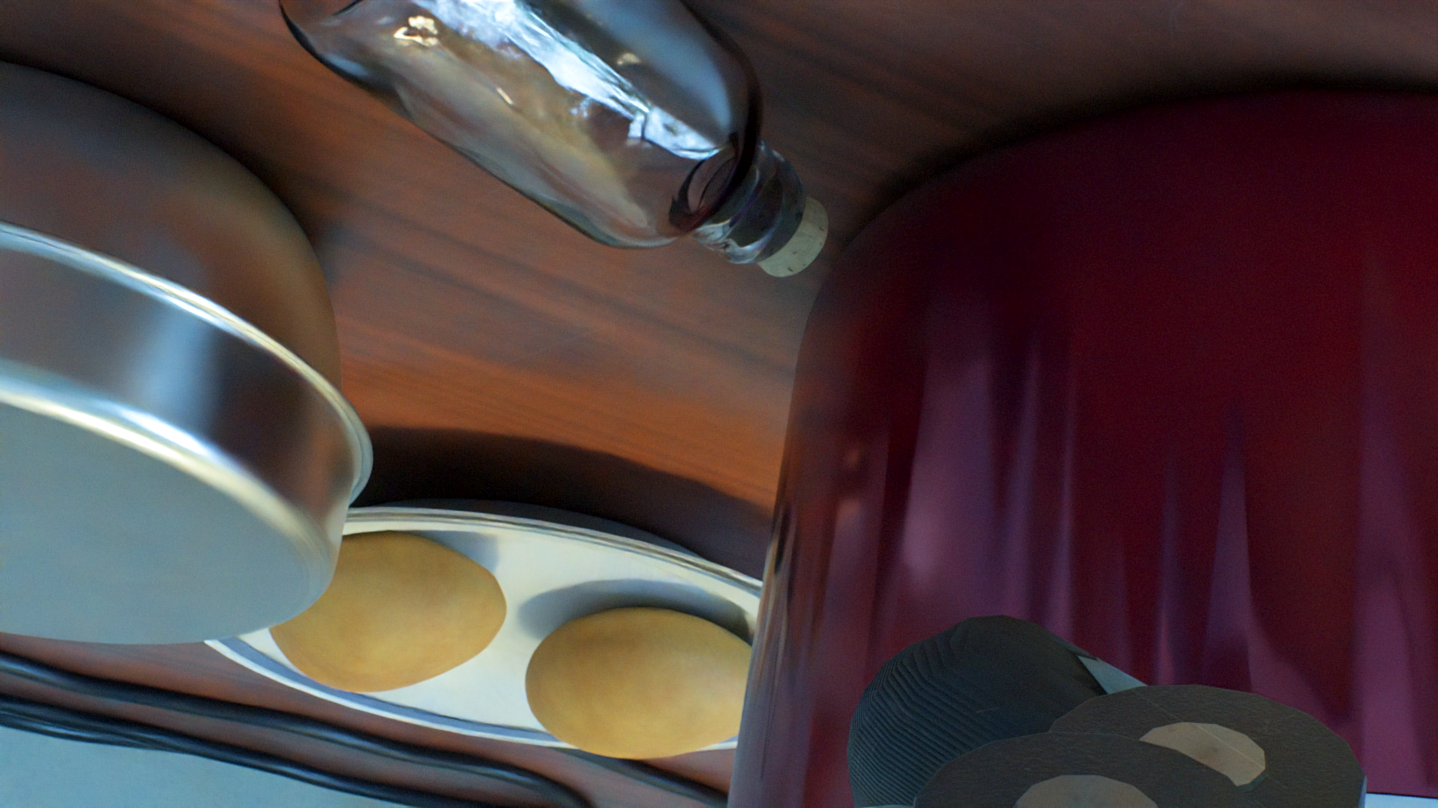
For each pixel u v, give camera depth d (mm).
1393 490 287
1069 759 128
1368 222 307
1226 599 284
